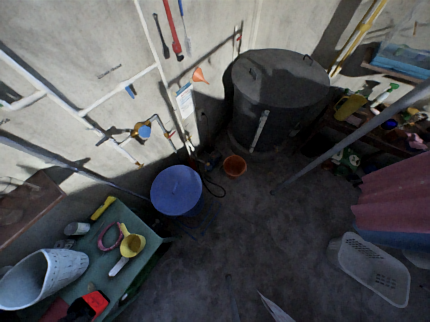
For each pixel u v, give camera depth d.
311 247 1.580
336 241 1.481
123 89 0.716
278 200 1.820
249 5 1.283
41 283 0.722
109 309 0.767
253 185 1.915
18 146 0.528
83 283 0.819
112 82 0.701
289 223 1.695
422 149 1.184
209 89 1.440
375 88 1.418
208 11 0.954
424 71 0.996
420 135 1.283
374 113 1.399
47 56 0.497
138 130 0.907
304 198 1.827
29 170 0.612
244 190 1.885
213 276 1.474
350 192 1.855
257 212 1.756
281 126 1.405
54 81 0.541
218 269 1.500
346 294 1.396
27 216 0.545
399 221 0.575
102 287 0.809
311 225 1.682
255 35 1.660
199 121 1.602
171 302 1.386
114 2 0.566
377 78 1.358
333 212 1.745
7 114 0.490
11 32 0.421
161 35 0.757
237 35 1.365
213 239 1.628
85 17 0.524
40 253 0.706
